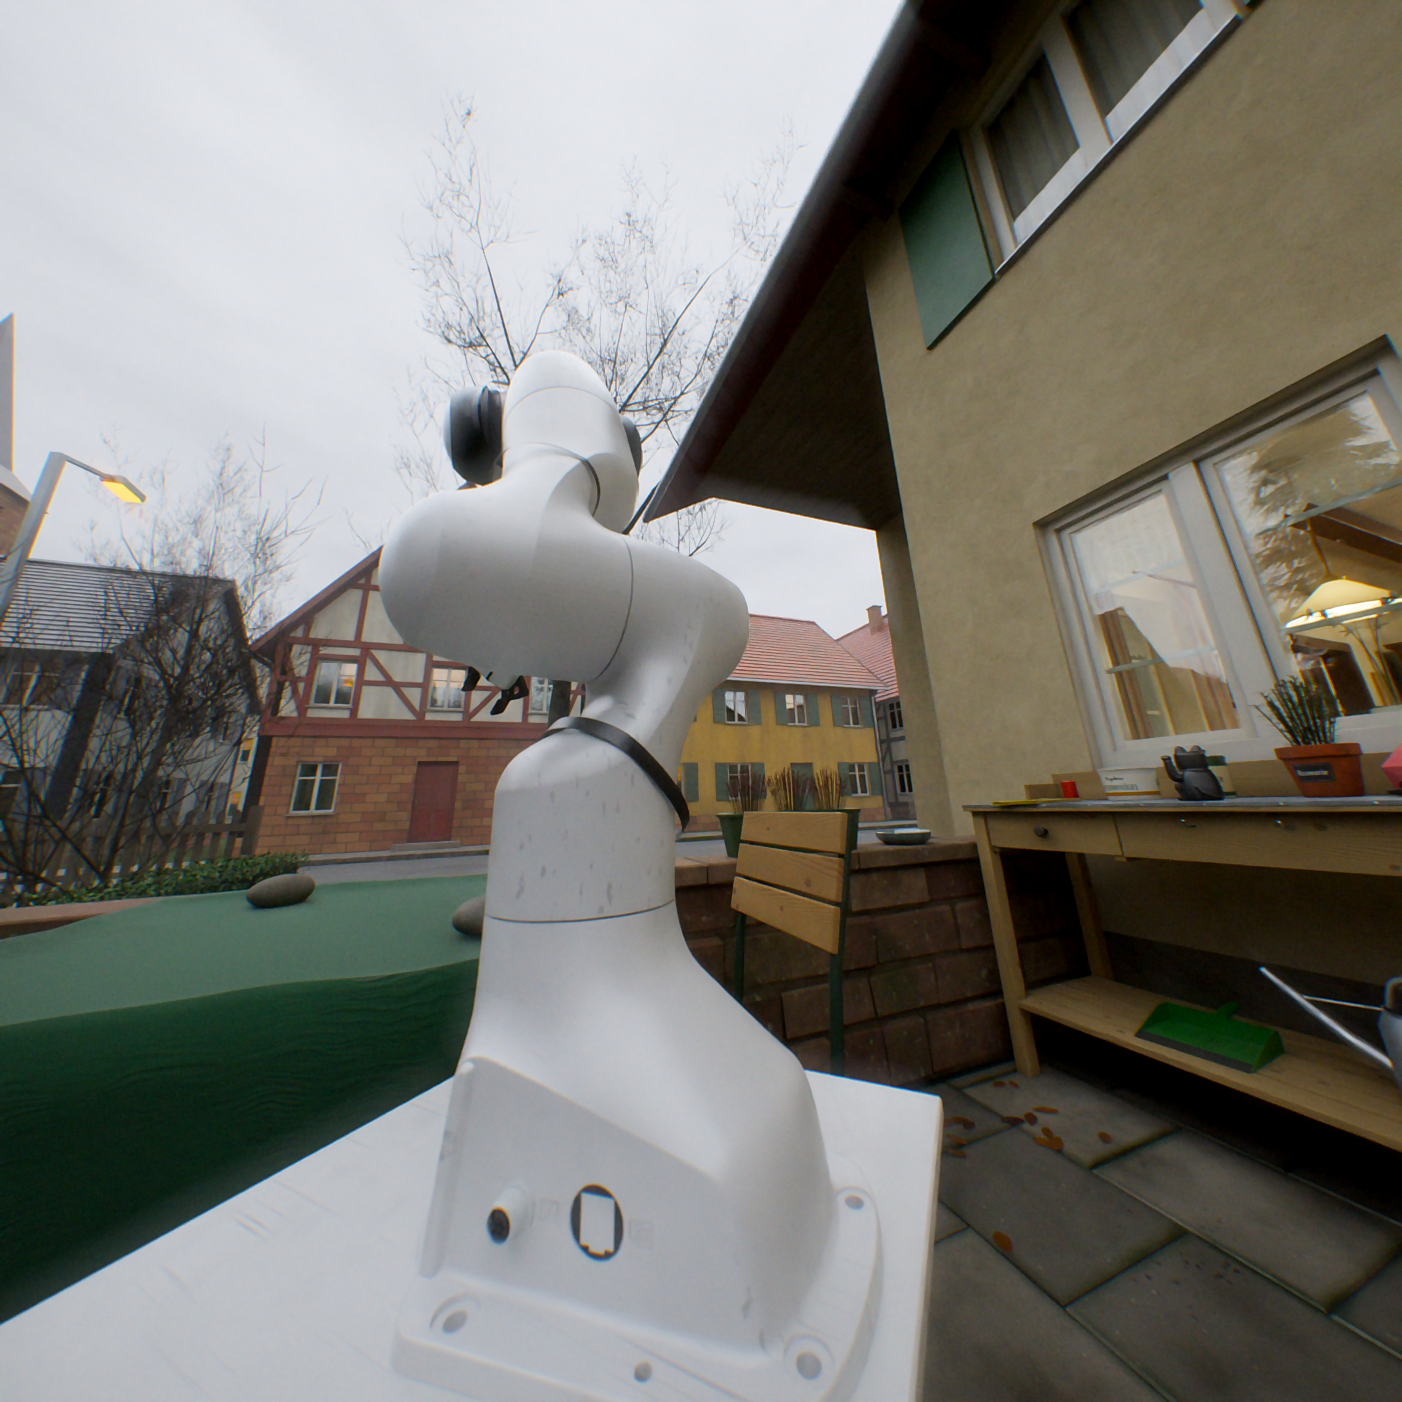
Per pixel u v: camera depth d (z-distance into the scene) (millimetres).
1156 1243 1028
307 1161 295
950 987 1755
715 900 1550
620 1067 218
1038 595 2387
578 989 239
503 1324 188
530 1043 231
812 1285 197
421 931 695
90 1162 376
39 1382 183
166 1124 394
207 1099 406
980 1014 1769
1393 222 1475
